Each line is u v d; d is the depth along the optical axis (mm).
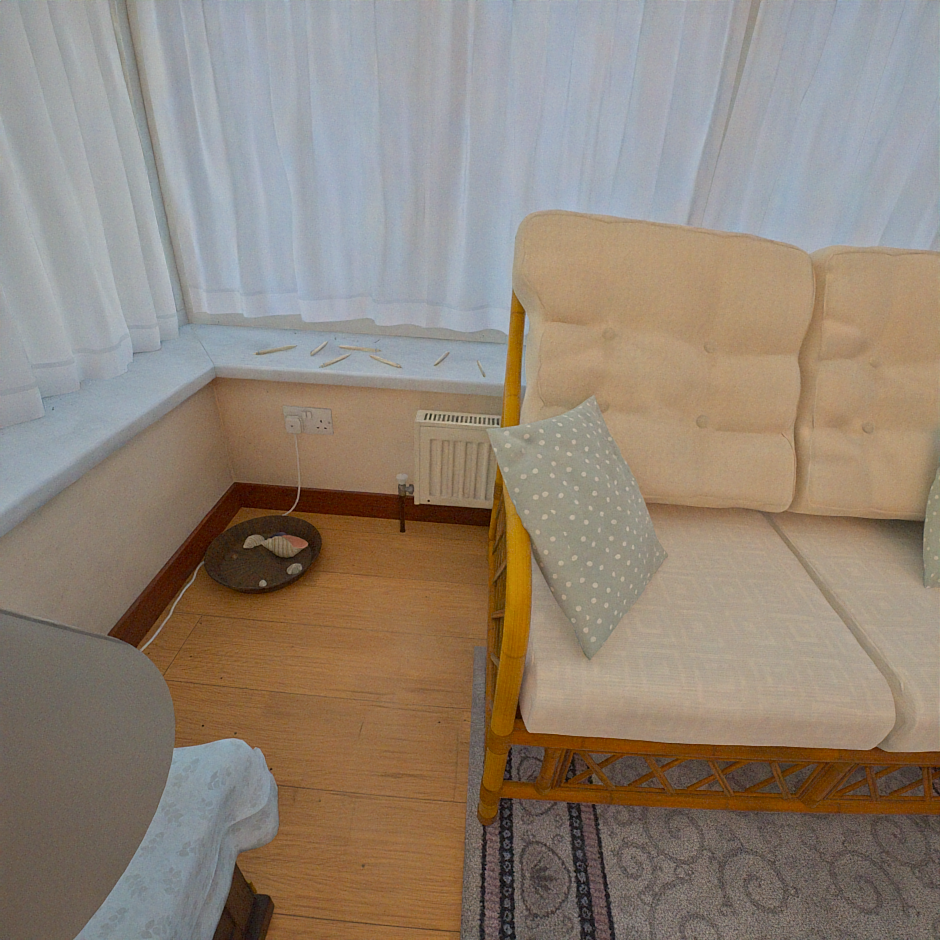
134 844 325
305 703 1038
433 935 717
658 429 874
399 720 1020
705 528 936
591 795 797
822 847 834
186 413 1290
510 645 609
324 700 1048
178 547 1297
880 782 937
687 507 997
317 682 1084
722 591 787
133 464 1097
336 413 1439
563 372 880
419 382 1333
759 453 875
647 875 793
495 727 698
